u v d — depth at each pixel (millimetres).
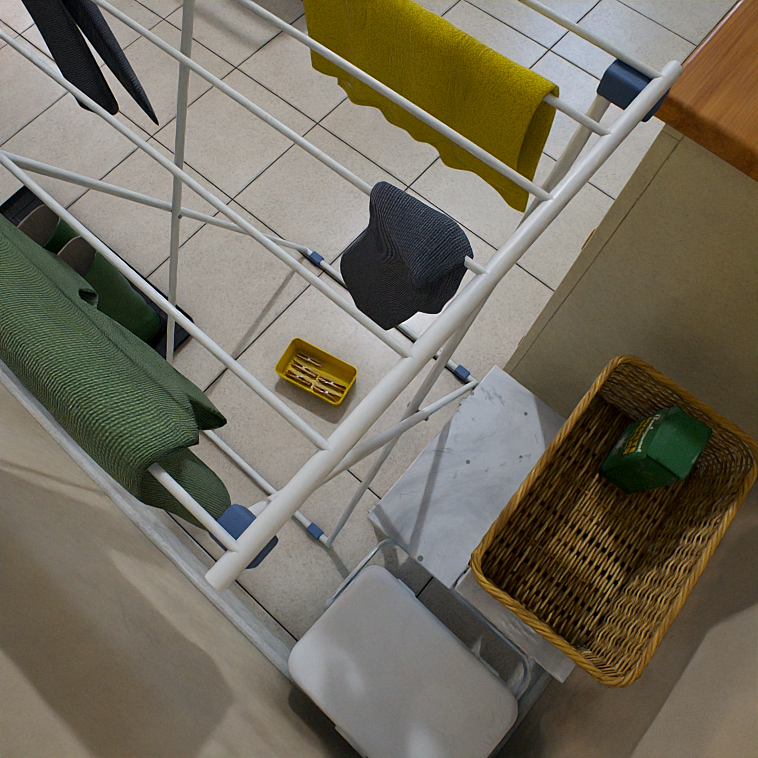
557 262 1430
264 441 1290
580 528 739
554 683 1005
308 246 1449
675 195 580
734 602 709
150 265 1437
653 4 1725
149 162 1539
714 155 512
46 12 512
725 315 660
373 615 886
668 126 524
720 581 773
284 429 1299
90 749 463
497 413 1050
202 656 821
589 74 1631
